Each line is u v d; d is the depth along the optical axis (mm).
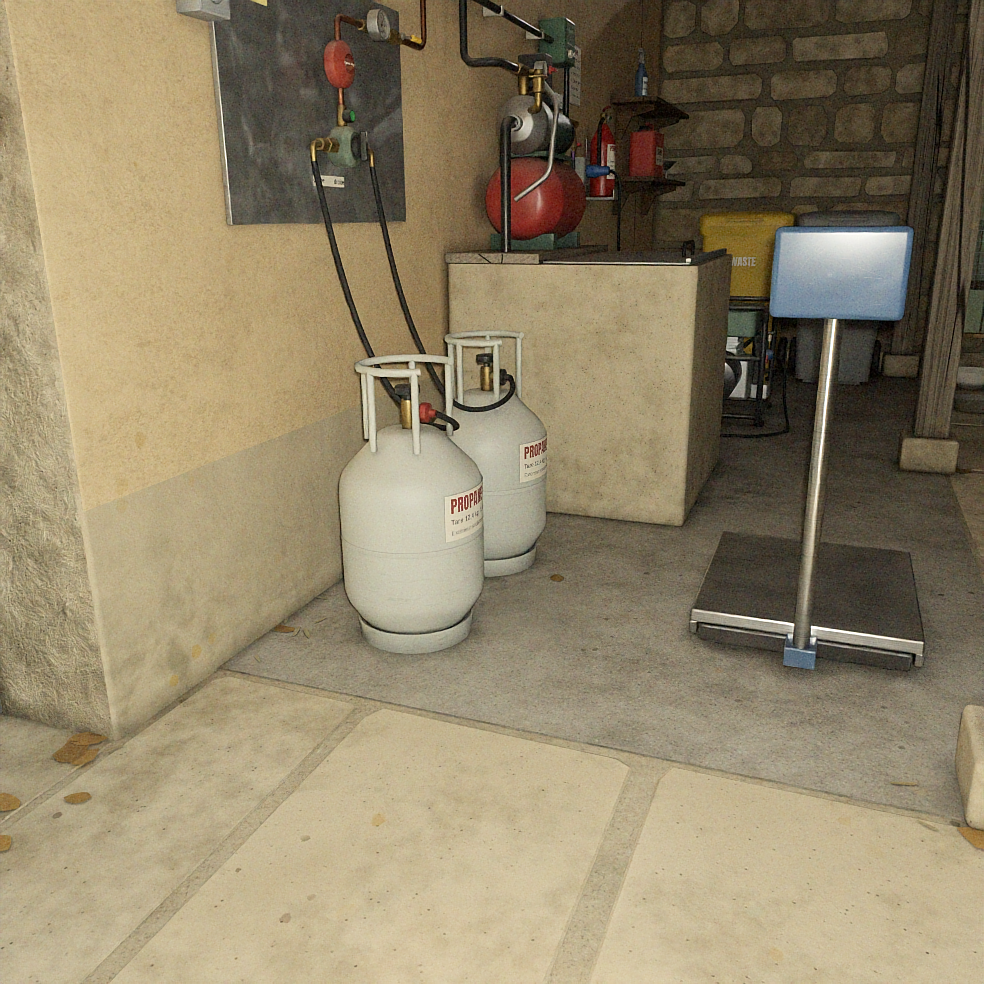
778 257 1525
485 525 2163
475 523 1816
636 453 2559
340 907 1166
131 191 1455
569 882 1206
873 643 1736
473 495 1792
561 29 3121
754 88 4898
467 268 2588
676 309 2404
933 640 1878
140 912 1161
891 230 1452
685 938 1111
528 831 1307
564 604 2070
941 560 2310
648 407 2508
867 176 4835
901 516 2649
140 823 1332
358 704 1660
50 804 1378
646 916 1146
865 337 4573
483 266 2569
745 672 1754
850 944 1099
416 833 1305
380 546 1750
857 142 4804
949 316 2954
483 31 2715
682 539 2478
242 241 1734
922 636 1722
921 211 4661
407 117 2314
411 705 1647
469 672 1764
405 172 2334
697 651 1840
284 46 1777
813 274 1512
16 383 1395
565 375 2571
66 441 1392
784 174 4980
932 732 1545
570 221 2845
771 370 4183
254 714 1623
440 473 1745
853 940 1105
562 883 1205
